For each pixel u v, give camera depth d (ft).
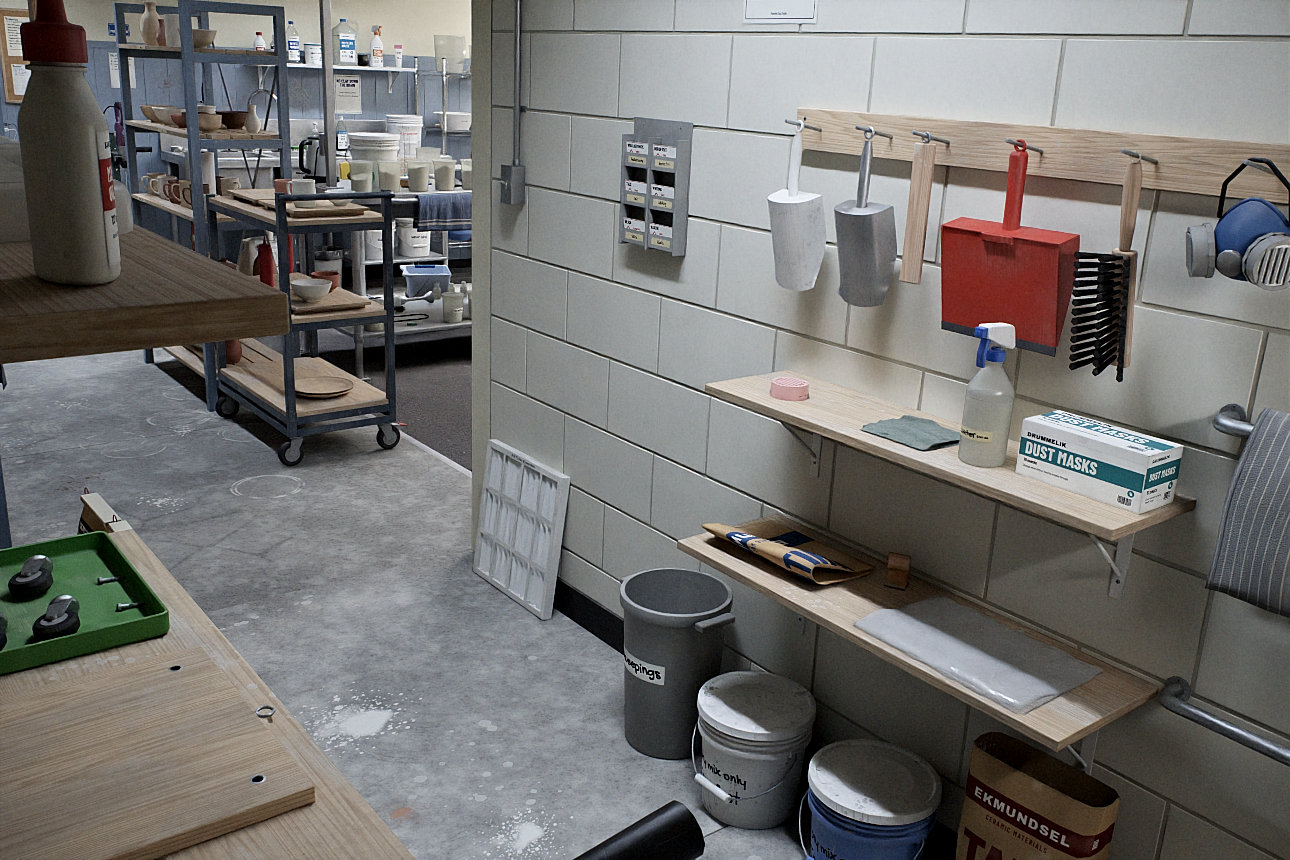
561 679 9.782
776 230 7.489
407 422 16.479
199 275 1.761
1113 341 5.913
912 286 7.118
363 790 8.182
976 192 6.651
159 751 3.663
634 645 8.536
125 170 21.995
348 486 13.927
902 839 6.916
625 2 8.902
